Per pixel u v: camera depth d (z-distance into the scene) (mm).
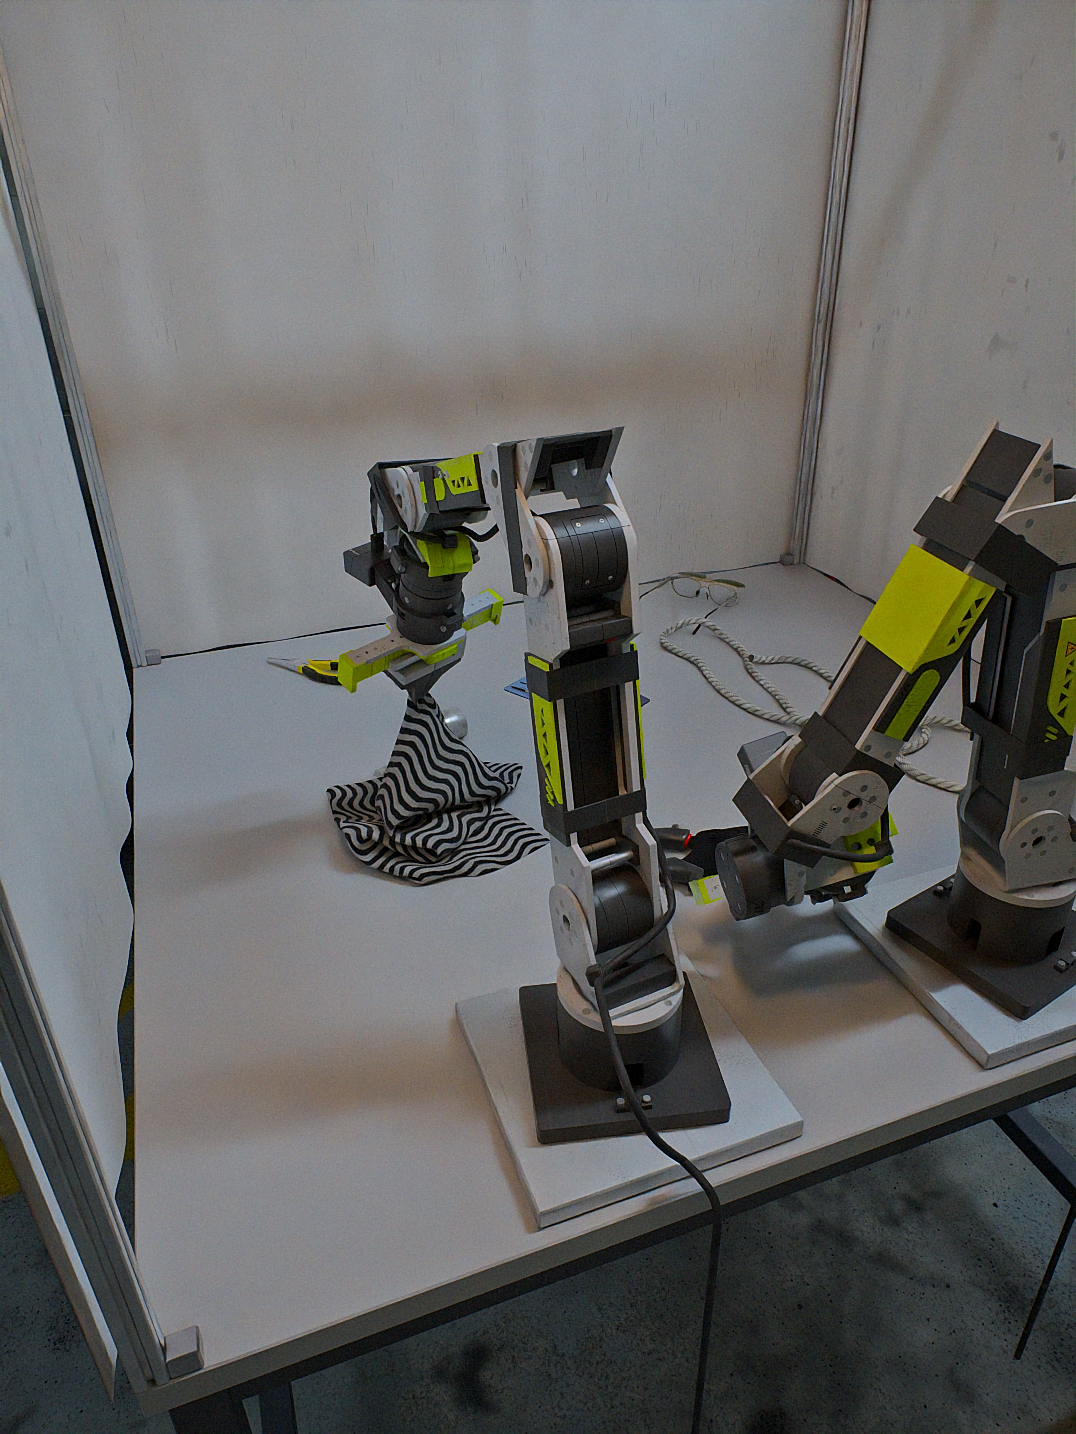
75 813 798
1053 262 1176
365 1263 646
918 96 1331
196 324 1290
